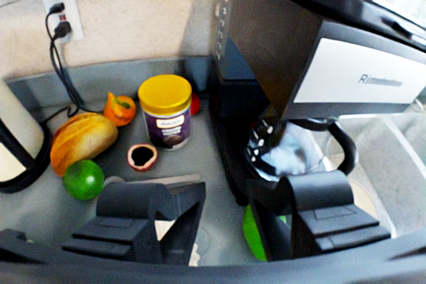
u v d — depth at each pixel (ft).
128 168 1.191
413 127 2.282
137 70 1.433
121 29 1.224
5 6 0.807
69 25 1.044
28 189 0.990
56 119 1.379
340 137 0.721
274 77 0.533
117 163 1.204
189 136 1.387
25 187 0.979
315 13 0.345
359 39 0.360
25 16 0.920
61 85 1.343
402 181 1.621
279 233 0.282
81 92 1.446
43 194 0.992
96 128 1.074
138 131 1.386
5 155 0.824
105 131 1.122
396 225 1.642
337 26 0.331
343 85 0.465
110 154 1.239
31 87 1.263
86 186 0.839
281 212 0.212
